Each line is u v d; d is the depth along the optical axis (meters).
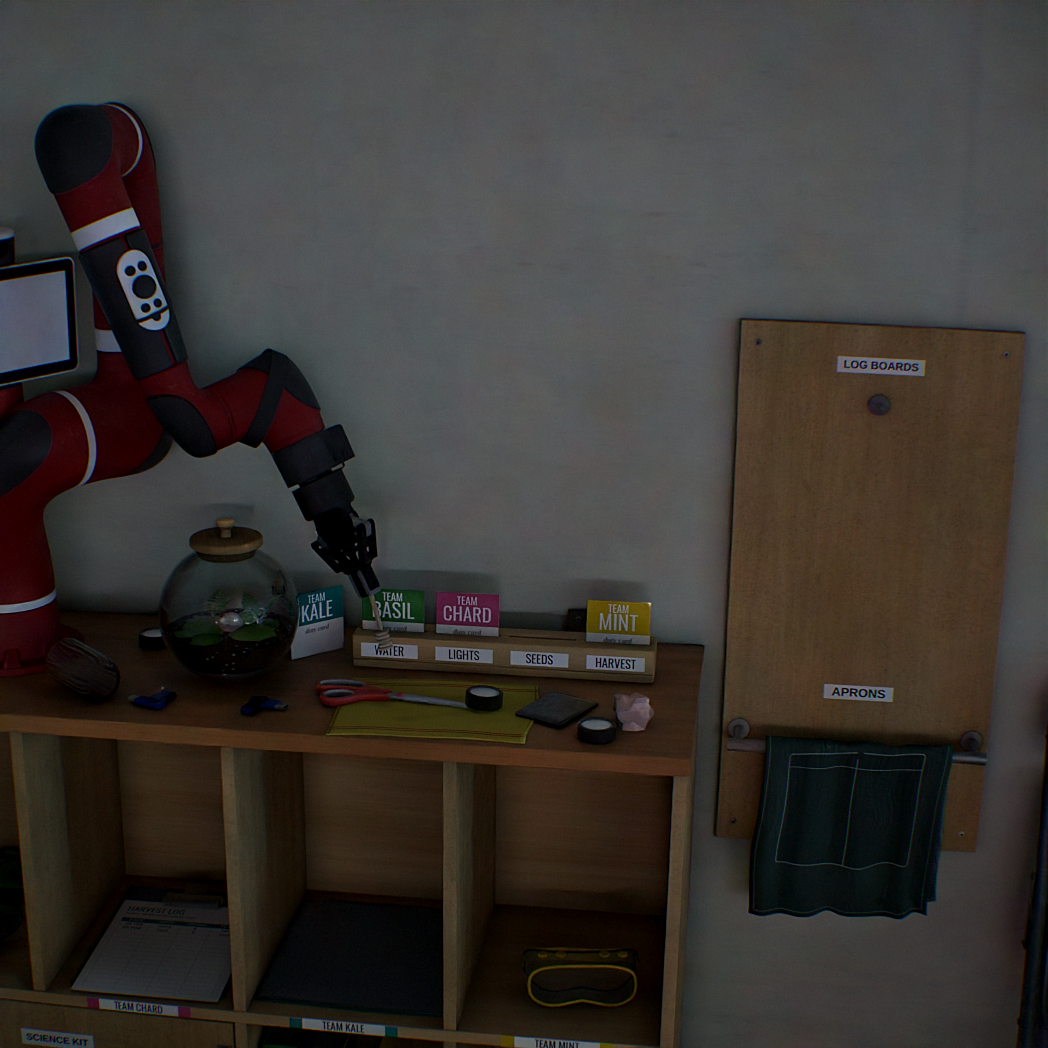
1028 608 2.748
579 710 2.591
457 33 2.603
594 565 2.829
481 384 2.765
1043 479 2.682
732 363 2.698
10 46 2.702
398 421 2.802
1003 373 2.624
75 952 2.855
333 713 2.593
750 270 2.651
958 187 2.567
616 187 2.641
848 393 2.668
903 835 2.787
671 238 2.653
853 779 2.770
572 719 2.568
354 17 2.617
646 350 2.711
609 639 2.713
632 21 2.562
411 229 2.705
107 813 2.989
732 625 2.808
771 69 2.554
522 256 2.694
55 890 2.771
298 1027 2.695
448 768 2.528
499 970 2.815
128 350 2.539
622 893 2.971
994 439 2.657
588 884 2.974
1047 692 2.785
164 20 2.657
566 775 2.919
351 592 2.902
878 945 2.962
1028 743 2.815
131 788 3.043
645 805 2.915
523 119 2.629
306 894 3.036
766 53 2.548
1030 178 2.547
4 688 2.674
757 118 2.580
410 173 2.679
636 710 2.525
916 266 2.612
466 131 2.647
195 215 2.746
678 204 2.636
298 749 2.534
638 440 2.757
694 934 3.004
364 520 2.639
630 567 2.822
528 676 2.721
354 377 2.790
